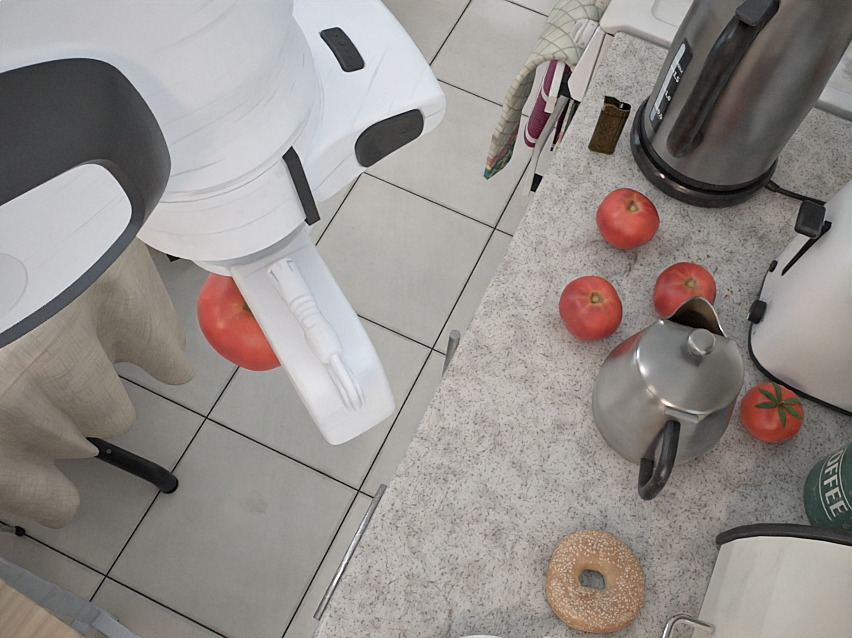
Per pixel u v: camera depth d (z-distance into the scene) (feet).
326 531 5.494
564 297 2.723
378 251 6.457
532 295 2.878
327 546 5.453
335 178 1.030
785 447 2.705
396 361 6.064
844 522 2.432
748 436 2.712
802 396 2.761
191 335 6.027
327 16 1.050
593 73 3.758
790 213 3.119
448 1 7.678
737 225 3.075
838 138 3.298
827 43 2.445
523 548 2.497
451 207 6.688
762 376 2.811
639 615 2.438
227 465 5.633
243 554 5.388
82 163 0.646
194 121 0.776
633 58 3.399
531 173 4.799
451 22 7.567
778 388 2.640
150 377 5.863
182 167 0.840
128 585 5.253
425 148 6.924
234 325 1.427
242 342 1.431
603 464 2.631
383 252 6.457
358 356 1.099
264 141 0.873
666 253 2.997
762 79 2.546
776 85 2.556
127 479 5.540
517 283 2.894
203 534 5.424
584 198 3.074
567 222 3.022
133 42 0.659
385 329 6.171
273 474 5.631
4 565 3.521
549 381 2.742
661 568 2.503
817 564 2.157
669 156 2.988
